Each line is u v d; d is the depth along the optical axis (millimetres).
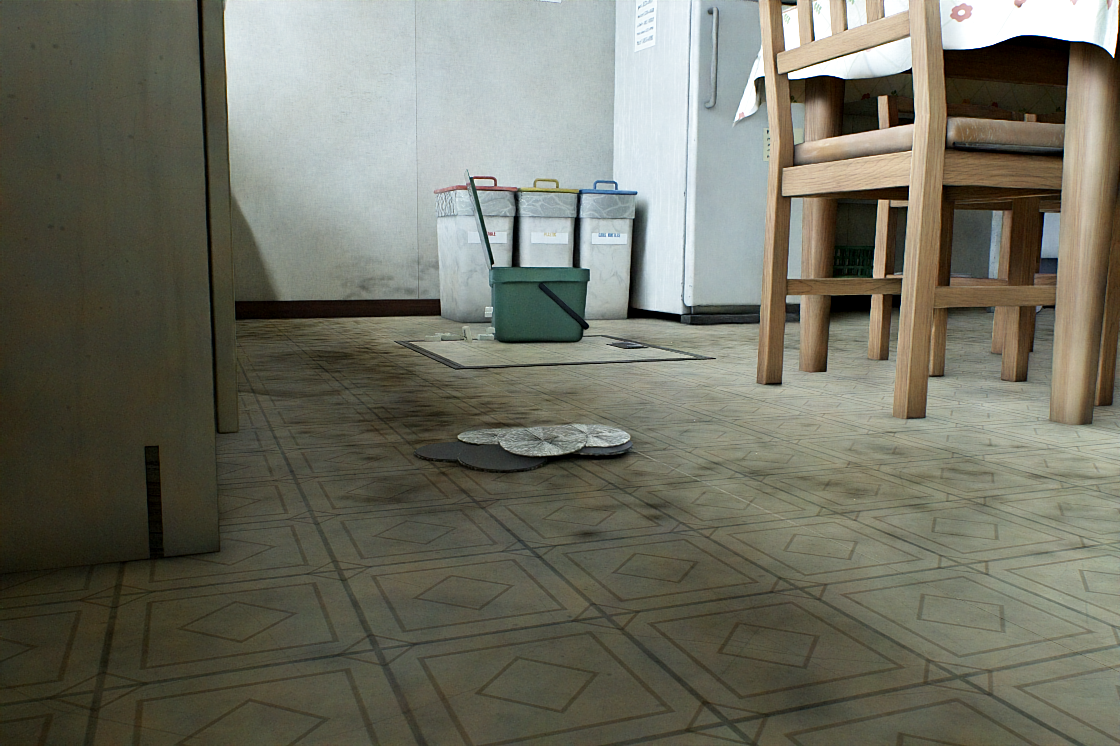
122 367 712
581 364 1995
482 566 724
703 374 1849
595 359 2076
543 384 1696
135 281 708
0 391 685
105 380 709
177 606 640
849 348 2362
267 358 2059
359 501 907
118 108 690
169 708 499
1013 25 1309
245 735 472
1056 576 713
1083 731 483
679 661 560
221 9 709
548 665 553
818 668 552
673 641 588
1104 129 1280
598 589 677
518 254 3140
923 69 1312
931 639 595
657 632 602
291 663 554
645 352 2224
